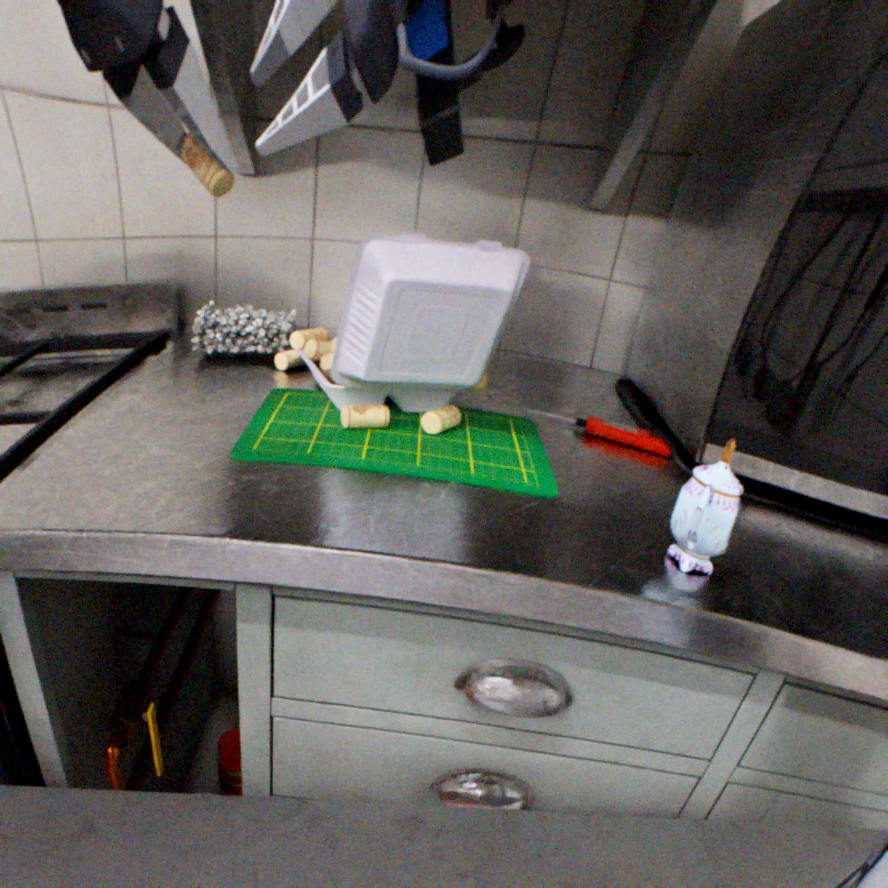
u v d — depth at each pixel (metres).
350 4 0.341
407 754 0.691
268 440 0.638
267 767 0.728
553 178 0.773
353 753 0.699
